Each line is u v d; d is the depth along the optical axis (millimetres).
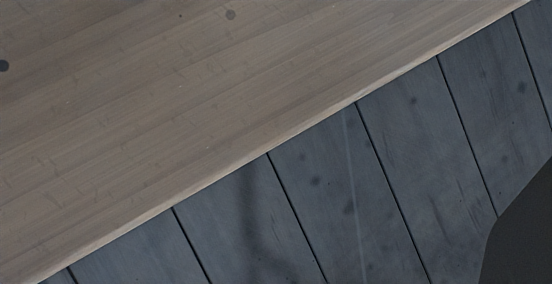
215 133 240
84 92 223
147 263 1037
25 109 217
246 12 239
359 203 1151
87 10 221
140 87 229
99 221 229
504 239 74
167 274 1049
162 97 232
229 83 240
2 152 216
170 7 230
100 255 1011
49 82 219
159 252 1041
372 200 1159
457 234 1226
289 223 1111
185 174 237
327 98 253
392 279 1189
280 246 1110
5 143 216
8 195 218
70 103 222
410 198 1185
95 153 226
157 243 1039
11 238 220
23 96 217
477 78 1208
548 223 69
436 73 1177
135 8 226
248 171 1078
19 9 214
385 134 1155
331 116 1117
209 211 1062
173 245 1048
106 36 224
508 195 1257
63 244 226
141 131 231
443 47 269
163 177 235
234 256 1084
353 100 258
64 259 227
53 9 217
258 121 245
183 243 1053
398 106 1158
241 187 1076
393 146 1163
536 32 1241
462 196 1222
